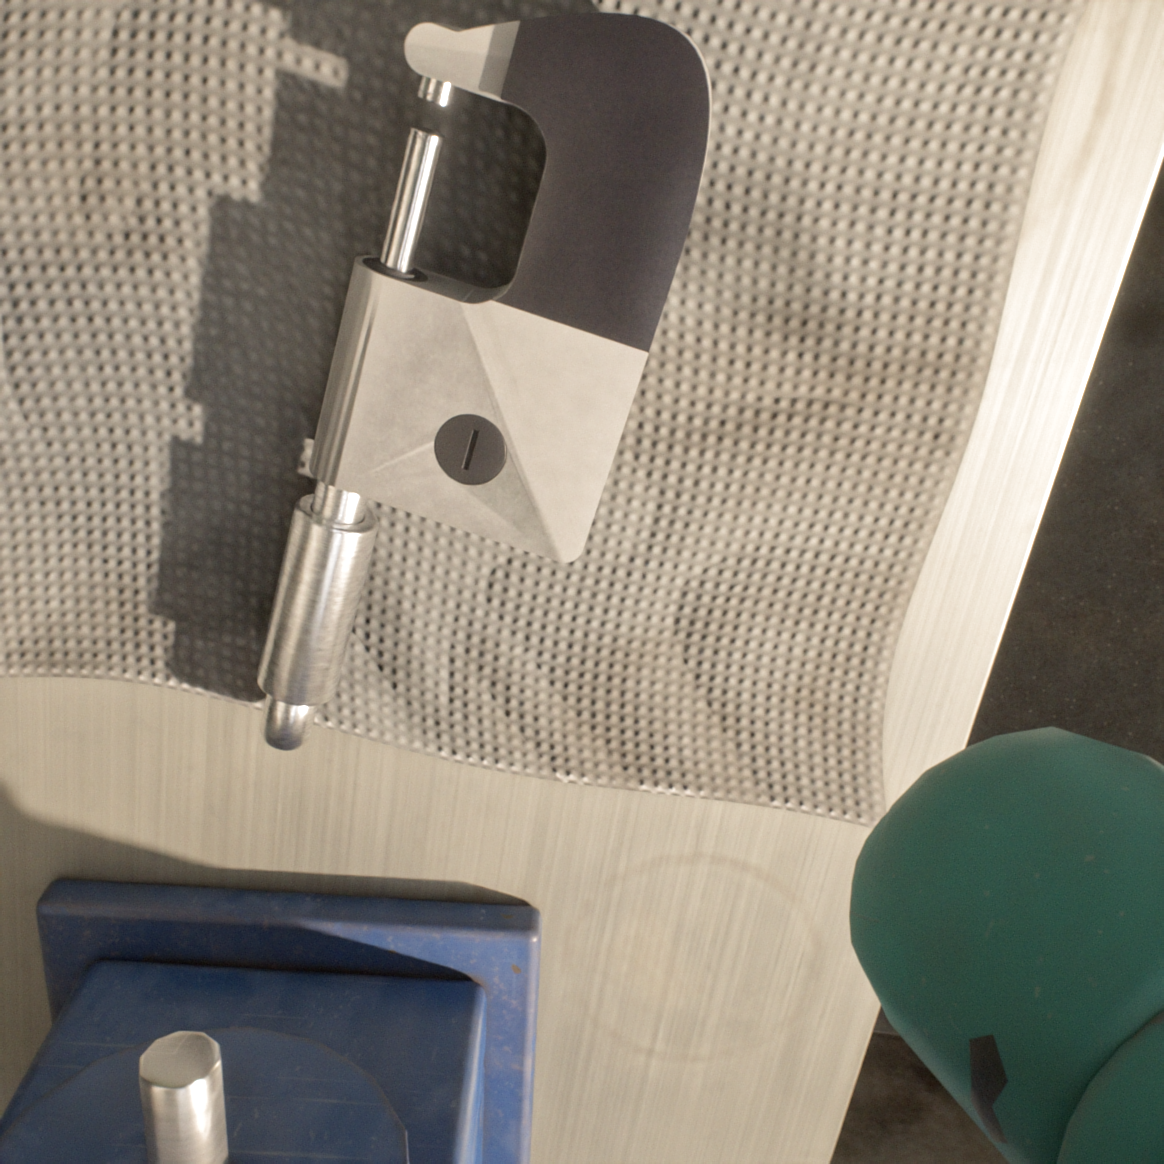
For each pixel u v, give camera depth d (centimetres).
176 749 29.5
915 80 23.1
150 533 27.1
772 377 25.4
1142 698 129.3
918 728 28.7
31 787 30.1
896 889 8.7
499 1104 32.1
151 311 25.3
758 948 31.3
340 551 25.1
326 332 25.3
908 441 25.8
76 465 26.6
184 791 30.0
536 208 22.0
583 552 27.1
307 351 25.5
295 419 26.1
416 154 22.3
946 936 8.2
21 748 29.6
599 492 23.9
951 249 24.3
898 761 29.1
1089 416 117.7
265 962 30.4
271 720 27.1
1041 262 24.5
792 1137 33.8
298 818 30.2
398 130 23.8
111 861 30.9
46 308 25.3
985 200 23.8
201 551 27.3
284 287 25.0
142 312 25.3
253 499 26.8
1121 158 23.7
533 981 30.5
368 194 24.3
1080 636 126.7
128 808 30.2
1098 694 129.3
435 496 24.4
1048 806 8.3
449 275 24.8
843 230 24.2
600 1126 33.9
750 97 23.3
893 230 24.2
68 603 27.9
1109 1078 7.0
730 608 27.5
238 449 26.4
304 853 30.6
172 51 23.4
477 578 27.4
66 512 27.1
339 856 30.6
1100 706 129.8
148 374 25.8
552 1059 33.0
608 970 31.8
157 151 24.1
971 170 23.6
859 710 28.4
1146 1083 6.8
